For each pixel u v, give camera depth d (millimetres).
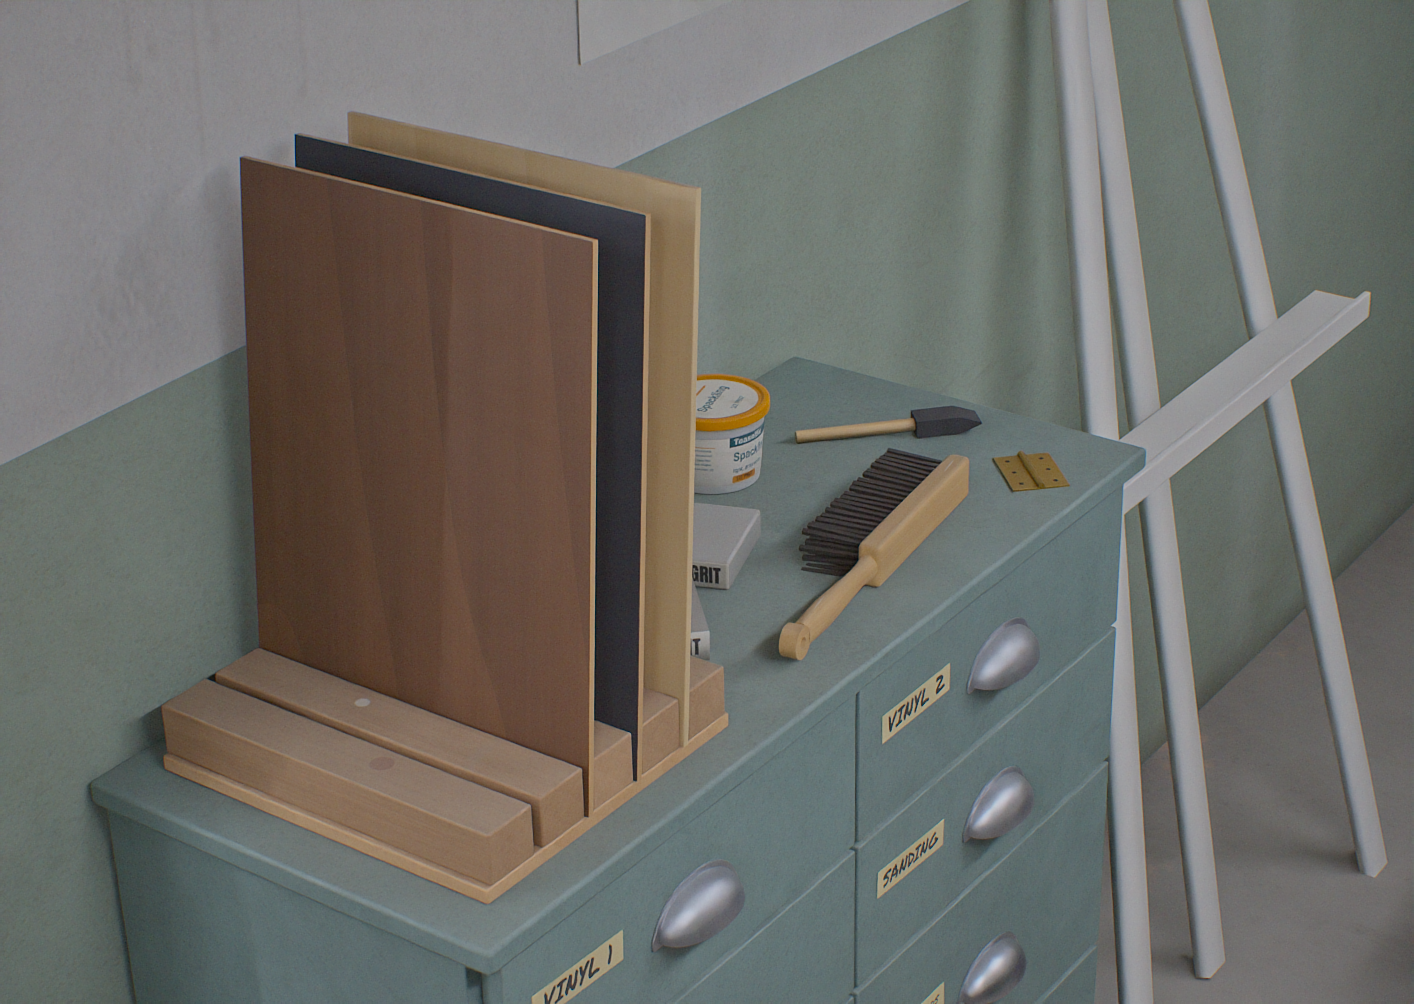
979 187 2865
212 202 1957
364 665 1997
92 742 1991
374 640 1983
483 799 1863
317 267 1901
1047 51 2915
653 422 1915
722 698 2024
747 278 2549
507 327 1817
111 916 2052
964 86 2789
